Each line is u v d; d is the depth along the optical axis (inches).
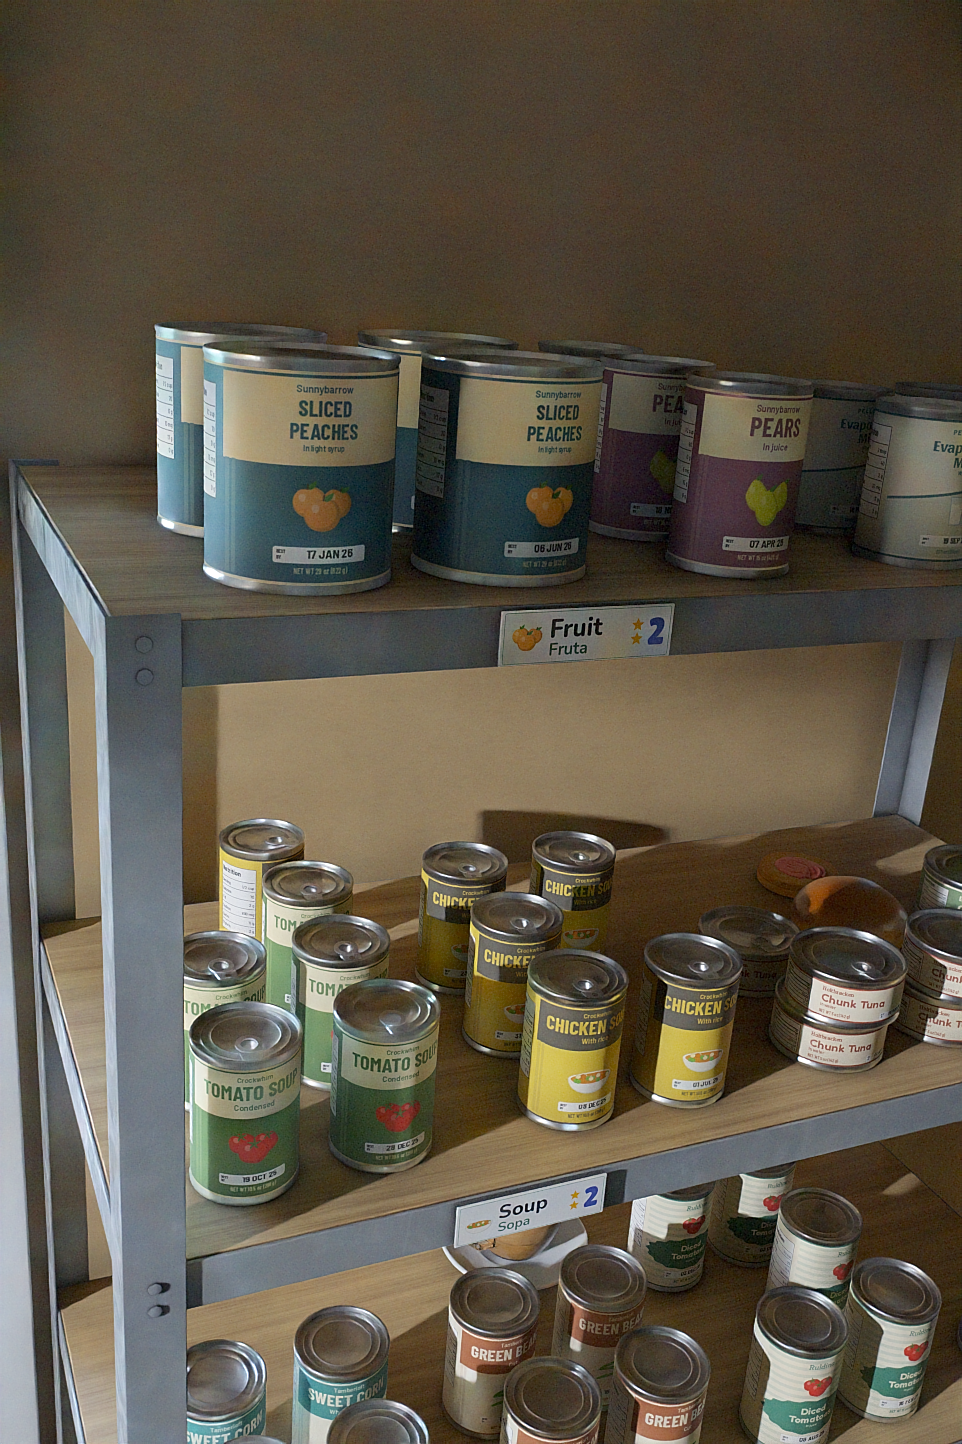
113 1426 44.30
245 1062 31.18
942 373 53.12
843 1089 38.81
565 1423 40.30
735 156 46.58
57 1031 40.56
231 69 39.42
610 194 45.26
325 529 27.51
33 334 39.72
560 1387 41.56
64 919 45.13
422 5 40.90
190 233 40.48
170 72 38.81
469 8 41.47
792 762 56.84
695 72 45.00
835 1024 39.02
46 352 40.02
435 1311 49.96
